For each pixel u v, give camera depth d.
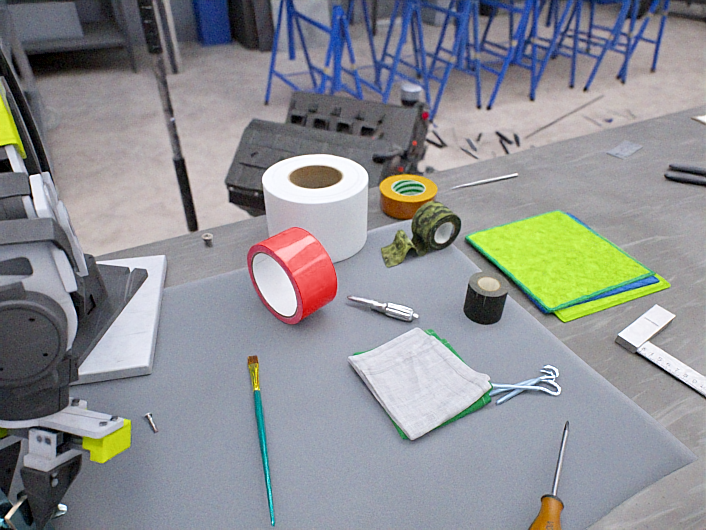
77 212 2.542
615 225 0.860
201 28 5.019
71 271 0.391
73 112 3.551
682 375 0.599
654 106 3.822
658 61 4.724
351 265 0.756
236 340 0.632
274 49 3.541
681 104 3.858
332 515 0.463
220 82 4.109
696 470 0.510
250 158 1.724
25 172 0.388
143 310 0.647
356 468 0.500
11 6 3.798
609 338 0.651
